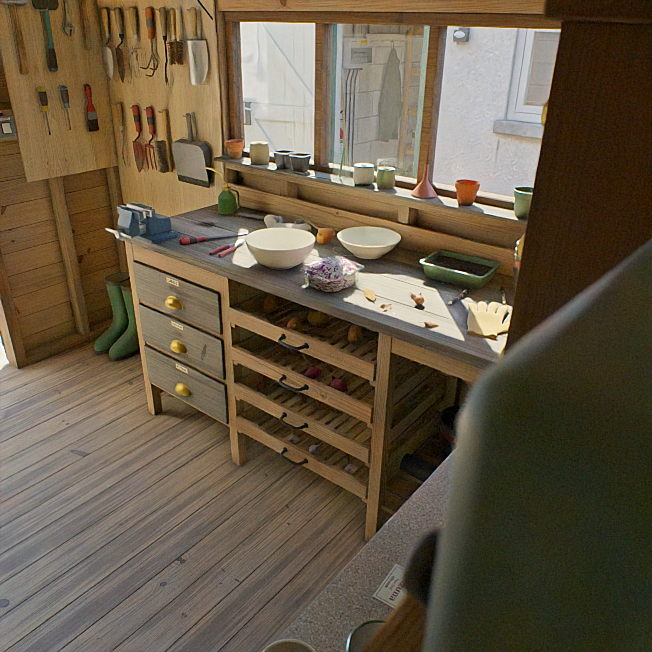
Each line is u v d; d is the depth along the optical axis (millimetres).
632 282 160
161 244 2220
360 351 1948
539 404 111
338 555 2053
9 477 2360
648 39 379
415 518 1037
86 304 3384
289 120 4538
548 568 115
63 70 2804
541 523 113
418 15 1936
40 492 2290
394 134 5723
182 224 2444
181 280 2235
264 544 2089
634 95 396
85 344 3347
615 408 107
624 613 107
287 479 2392
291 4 2183
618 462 101
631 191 418
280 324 2110
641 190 414
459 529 131
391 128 5631
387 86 5450
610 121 410
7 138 2695
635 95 395
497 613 129
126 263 3435
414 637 227
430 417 2420
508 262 1995
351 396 1997
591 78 408
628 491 100
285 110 4517
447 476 1136
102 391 2927
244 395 2244
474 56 3631
